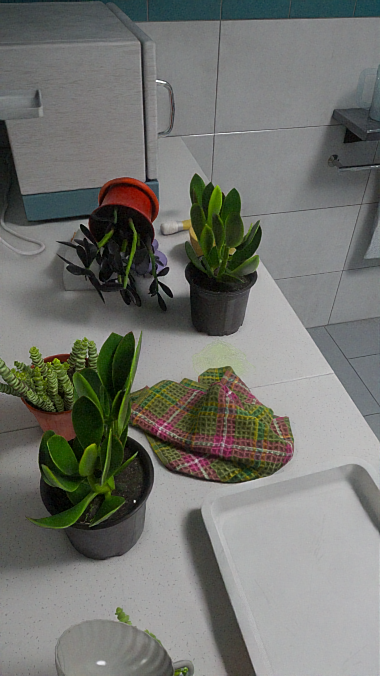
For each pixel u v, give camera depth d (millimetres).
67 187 1057
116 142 1024
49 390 588
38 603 522
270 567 552
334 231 1925
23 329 843
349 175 1773
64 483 409
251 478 628
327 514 601
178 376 771
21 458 654
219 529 582
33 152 990
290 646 495
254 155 1630
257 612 517
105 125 995
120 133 1014
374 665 484
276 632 504
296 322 875
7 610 517
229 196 711
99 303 901
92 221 882
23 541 571
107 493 510
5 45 865
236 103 1502
